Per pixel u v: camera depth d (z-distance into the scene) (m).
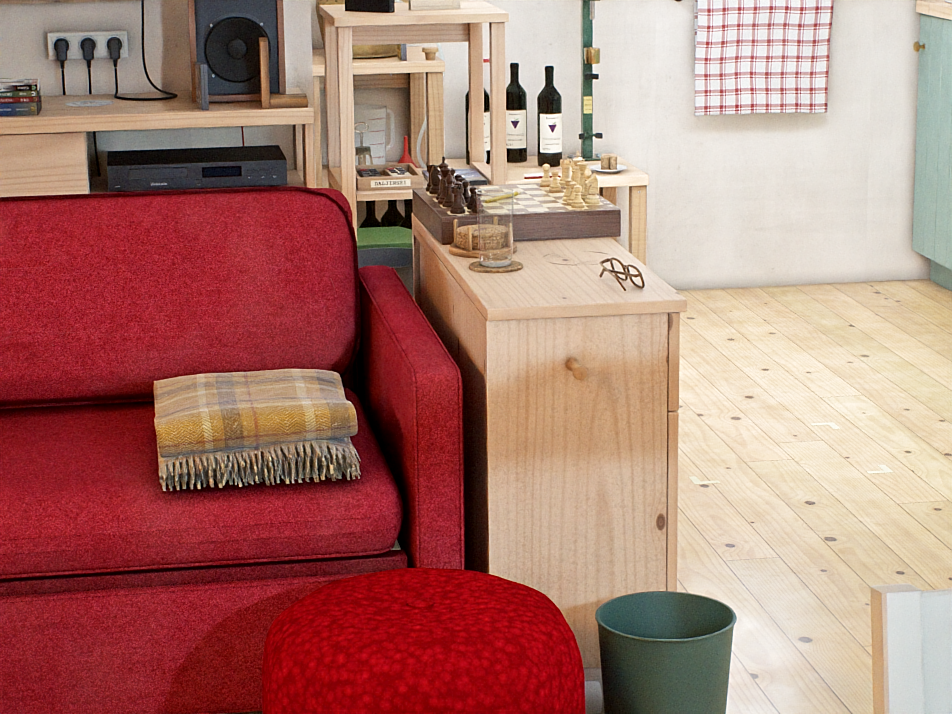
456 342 3.931
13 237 3.905
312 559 3.583
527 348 3.530
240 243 3.959
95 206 3.959
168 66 5.608
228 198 4.003
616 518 3.622
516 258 3.895
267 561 3.550
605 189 6.797
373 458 3.688
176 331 3.944
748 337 6.324
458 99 6.719
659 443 3.604
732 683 3.786
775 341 6.271
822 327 6.436
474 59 5.519
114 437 3.810
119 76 5.594
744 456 5.139
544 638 3.155
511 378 3.537
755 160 6.915
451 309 3.972
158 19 5.577
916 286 6.982
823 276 7.040
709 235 6.948
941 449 5.174
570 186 4.122
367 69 6.187
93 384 3.950
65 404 3.994
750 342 6.263
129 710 3.561
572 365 3.517
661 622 3.463
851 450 5.176
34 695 3.527
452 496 3.571
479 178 5.331
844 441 5.252
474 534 3.832
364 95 6.670
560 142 6.550
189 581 3.542
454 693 3.034
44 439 3.818
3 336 3.885
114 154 5.420
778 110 6.807
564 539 3.616
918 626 1.718
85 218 3.936
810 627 4.044
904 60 6.917
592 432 3.581
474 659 3.067
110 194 4.005
